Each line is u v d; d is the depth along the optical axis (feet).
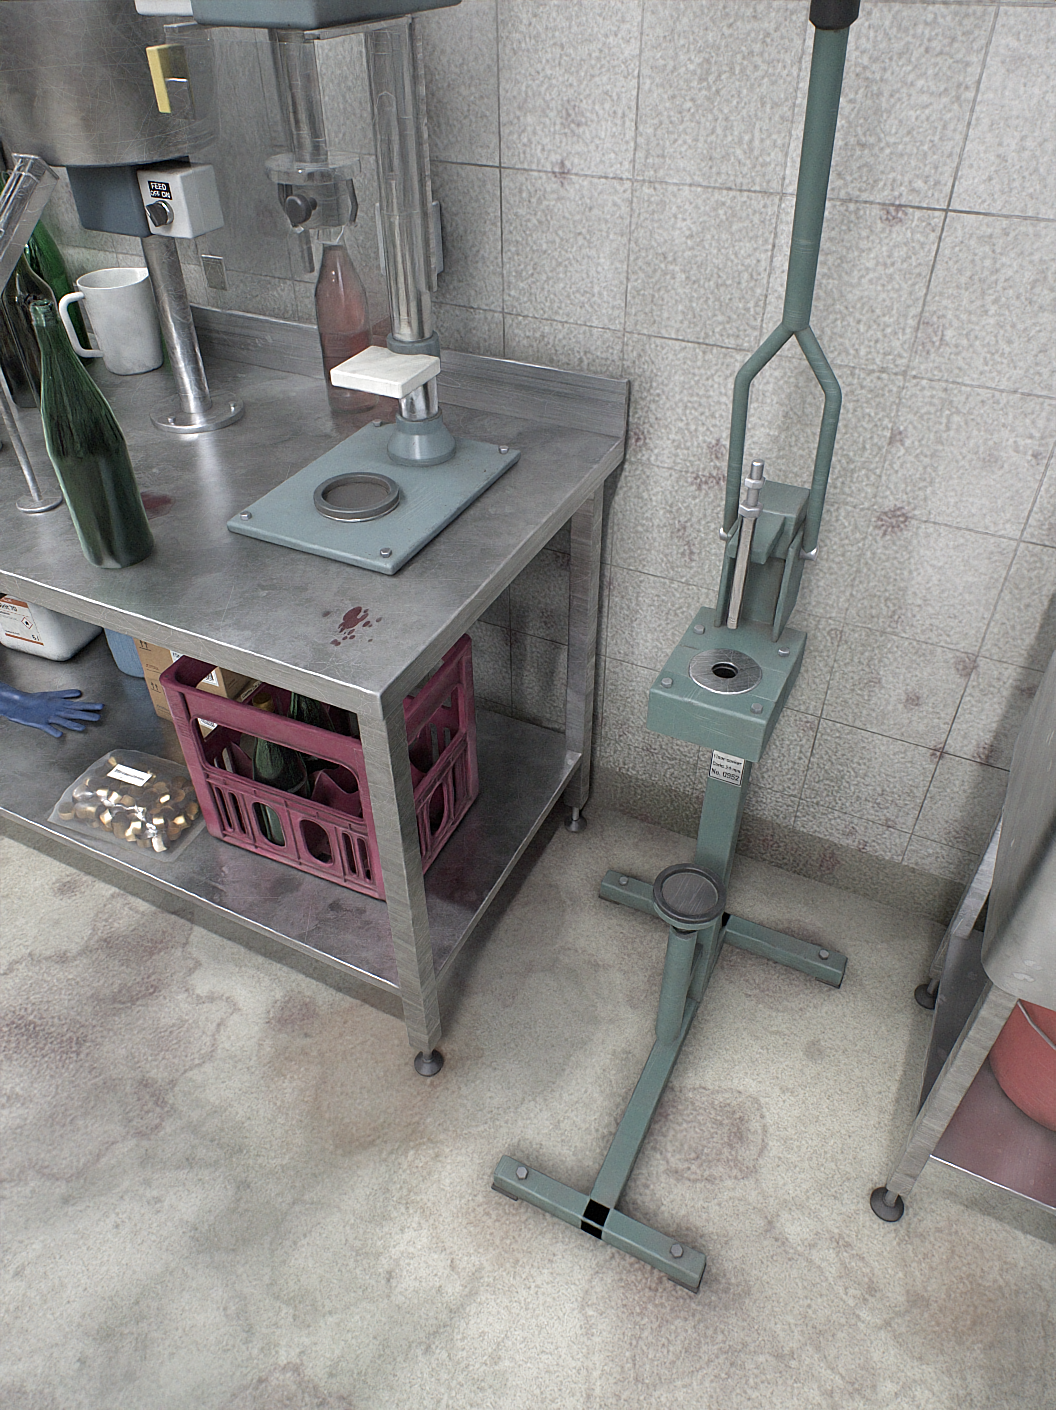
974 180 3.678
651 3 3.816
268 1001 5.599
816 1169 4.827
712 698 3.397
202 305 5.638
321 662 3.488
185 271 5.650
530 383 4.932
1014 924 3.226
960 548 4.532
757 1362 4.199
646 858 6.389
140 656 6.045
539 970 5.737
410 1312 4.364
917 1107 4.408
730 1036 5.392
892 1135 4.954
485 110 4.344
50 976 5.748
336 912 5.169
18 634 6.837
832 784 5.704
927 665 4.966
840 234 3.991
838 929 5.935
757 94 3.834
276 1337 4.295
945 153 3.669
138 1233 4.636
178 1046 5.387
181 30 3.082
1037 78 3.421
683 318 4.489
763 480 3.006
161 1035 5.441
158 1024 5.494
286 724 4.585
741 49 3.770
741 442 3.280
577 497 4.531
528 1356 4.227
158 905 6.142
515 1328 4.310
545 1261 4.519
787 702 5.502
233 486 4.536
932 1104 4.007
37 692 6.595
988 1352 4.217
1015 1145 4.268
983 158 3.625
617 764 6.429
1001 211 3.696
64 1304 4.406
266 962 5.804
